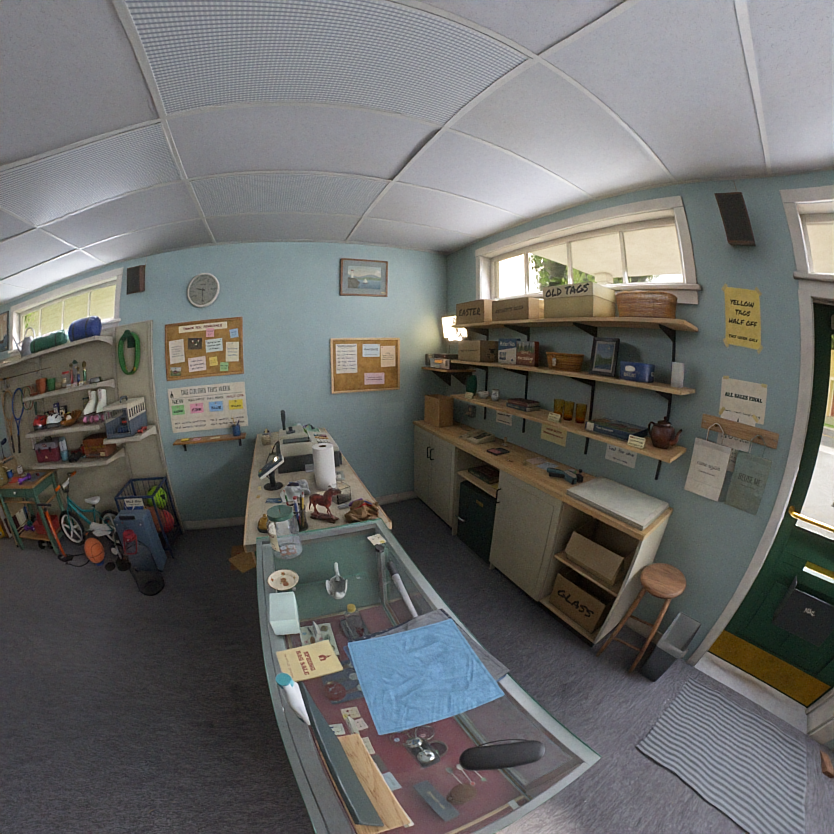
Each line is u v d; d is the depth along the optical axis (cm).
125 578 147.4
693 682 70.1
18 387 110.6
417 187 157.6
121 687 57.0
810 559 40.7
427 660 58.0
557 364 171.7
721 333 93.6
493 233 234.1
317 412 284.1
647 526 113.8
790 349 56.5
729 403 94.0
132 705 51.0
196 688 87.2
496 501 204.3
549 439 211.5
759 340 73.1
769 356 69.0
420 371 321.5
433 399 302.2
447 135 102.1
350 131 96.8
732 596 76.2
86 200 60.9
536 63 45.3
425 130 99.2
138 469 208.3
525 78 55.2
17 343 95.8
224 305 227.8
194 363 224.8
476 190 159.1
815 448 49.1
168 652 103.0
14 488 89.2
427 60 51.4
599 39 24.5
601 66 36.0
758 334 73.1
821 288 32.3
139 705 53.9
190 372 224.5
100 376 162.1
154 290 192.8
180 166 83.9
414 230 237.1
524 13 23.5
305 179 136.3
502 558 204.3
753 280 68.4
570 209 162.3
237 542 239.1
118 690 53.8
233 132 75.9
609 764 47.6
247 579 194.4
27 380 118.7
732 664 62.2
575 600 148.0
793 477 56.0
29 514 120.5
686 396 117.5
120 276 169.3
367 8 25.1
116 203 83.1
